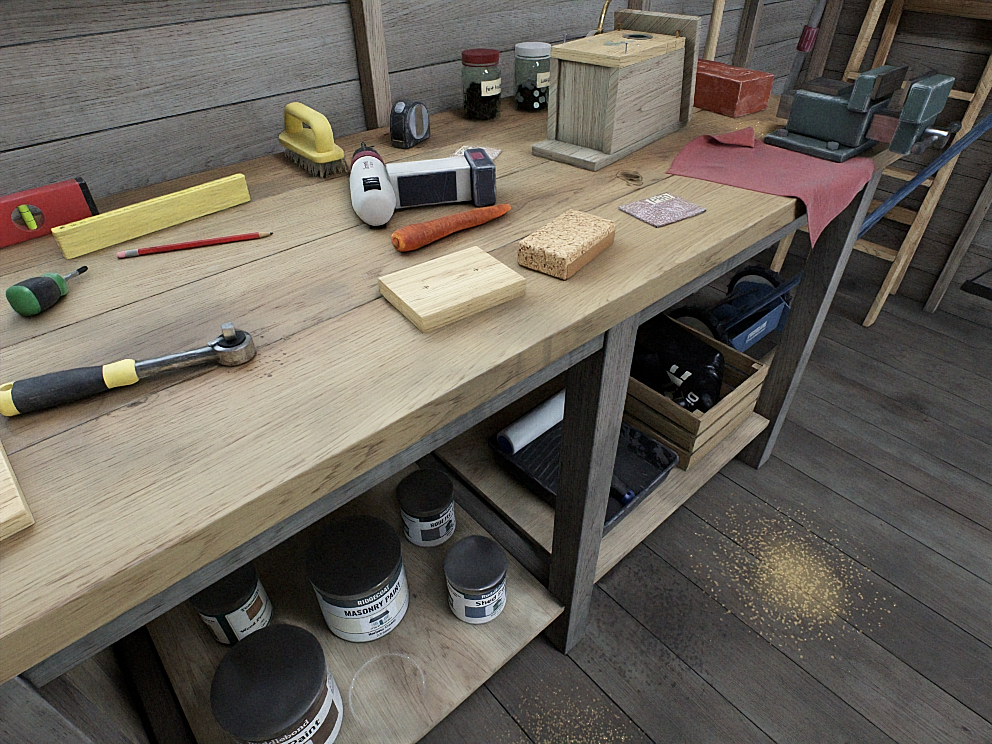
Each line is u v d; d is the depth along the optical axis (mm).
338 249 692
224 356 511
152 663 1028
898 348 1985
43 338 557
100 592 358
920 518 1441
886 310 2168
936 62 1863
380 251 687
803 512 1460
